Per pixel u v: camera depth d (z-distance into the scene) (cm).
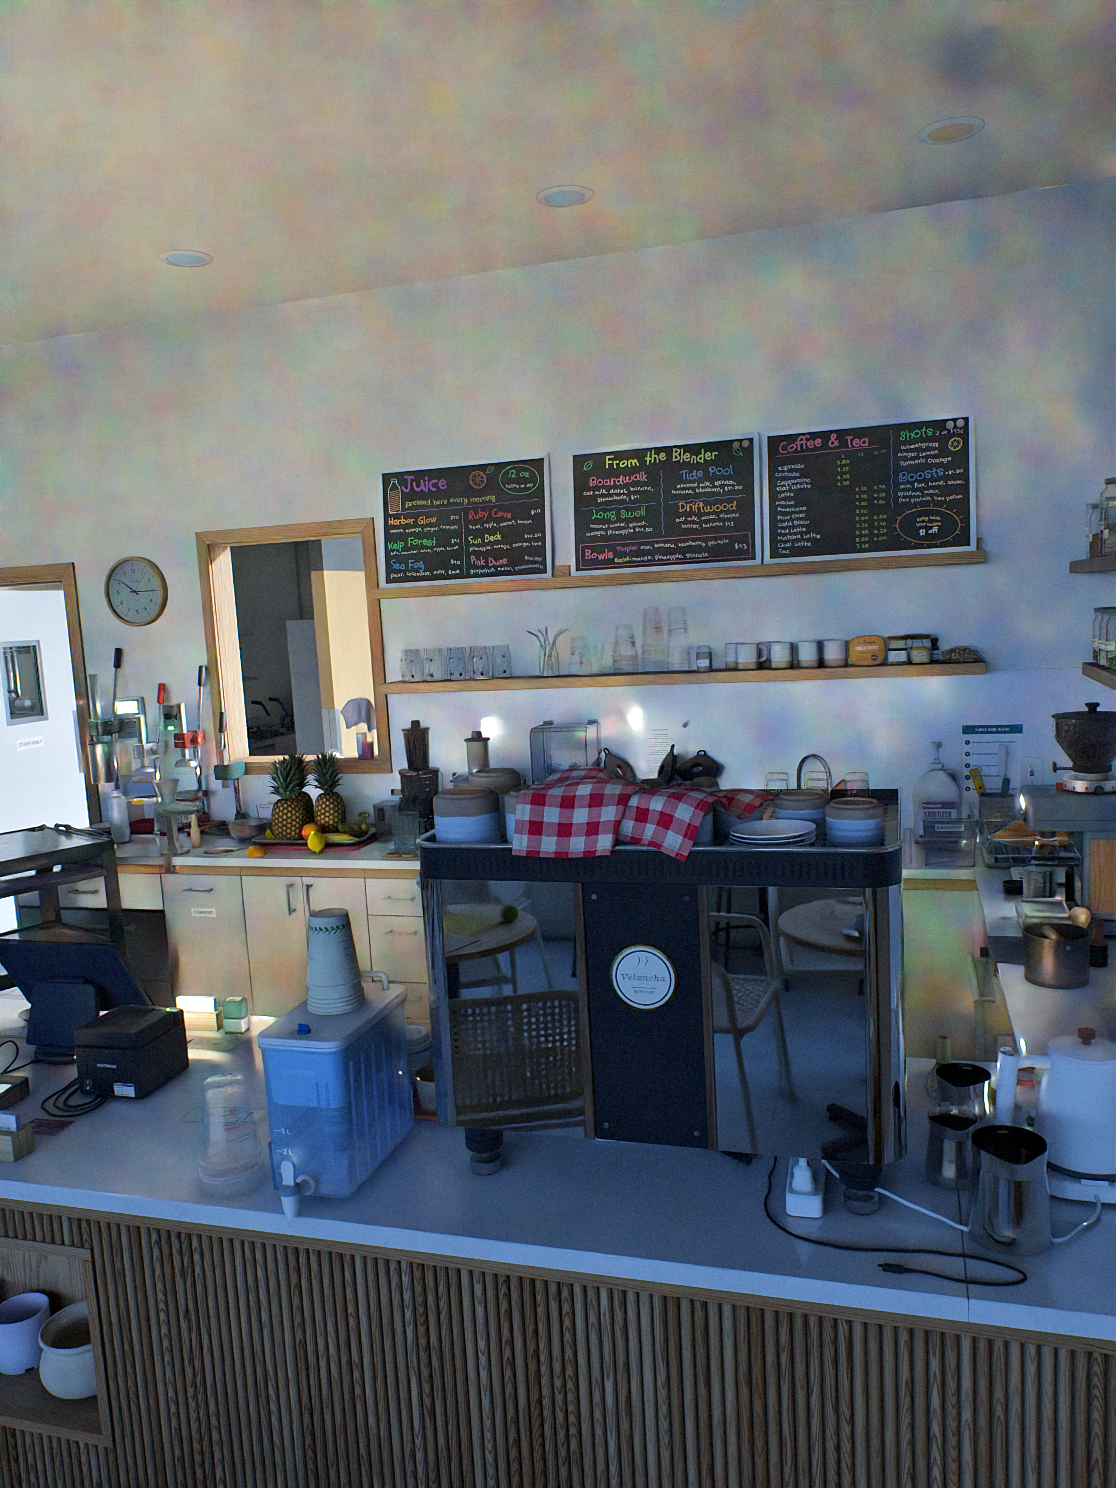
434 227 374.6
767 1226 155.8
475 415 436.2
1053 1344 137.9
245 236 373.3
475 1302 161.9
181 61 255.6
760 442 406.4
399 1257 164.0
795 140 319.2
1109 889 270.4
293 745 899.2
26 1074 224.4
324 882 413.6
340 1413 171.6
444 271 423.5
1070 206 367.4
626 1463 158.1
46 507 500.0
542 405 428.0
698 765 421.5
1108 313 368.5
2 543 509.6
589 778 170.5
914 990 356.0
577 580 412.9
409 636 457.3
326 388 452.9
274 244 382.7
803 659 394.7
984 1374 141.3
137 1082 208.0
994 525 387.4
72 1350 191.5
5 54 248.3
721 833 170.1
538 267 421.1
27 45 245.0
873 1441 146.9
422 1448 168.1
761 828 161.3
